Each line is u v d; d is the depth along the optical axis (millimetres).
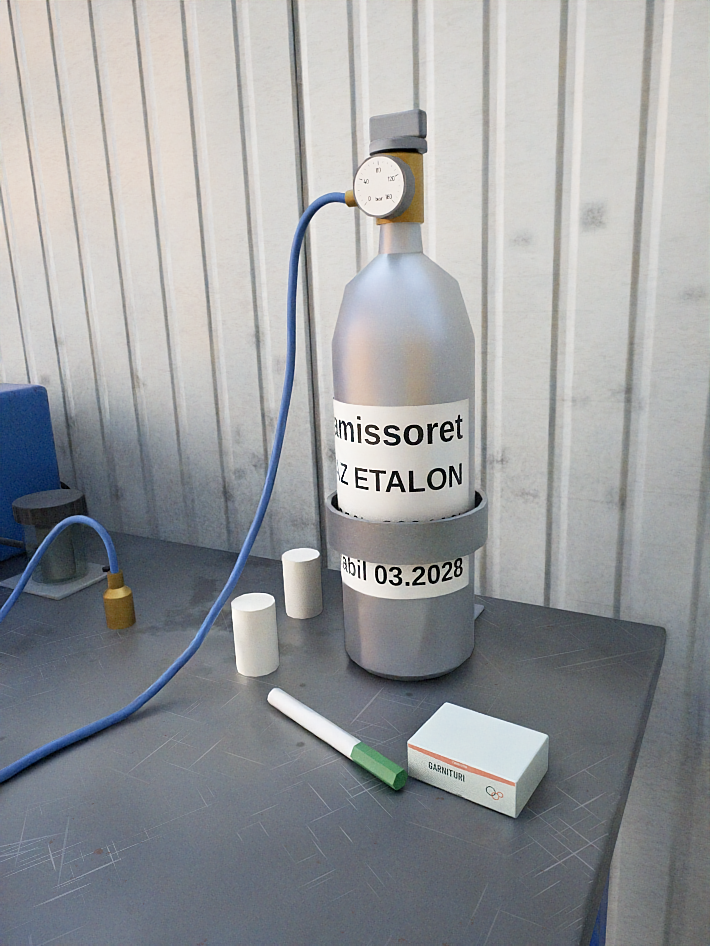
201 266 783
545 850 381
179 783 444
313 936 336
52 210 867
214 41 711
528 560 684
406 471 499
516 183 608
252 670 561
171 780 447
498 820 403
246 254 752
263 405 788
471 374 513
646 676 541
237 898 359
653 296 579
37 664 594
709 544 603
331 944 332
